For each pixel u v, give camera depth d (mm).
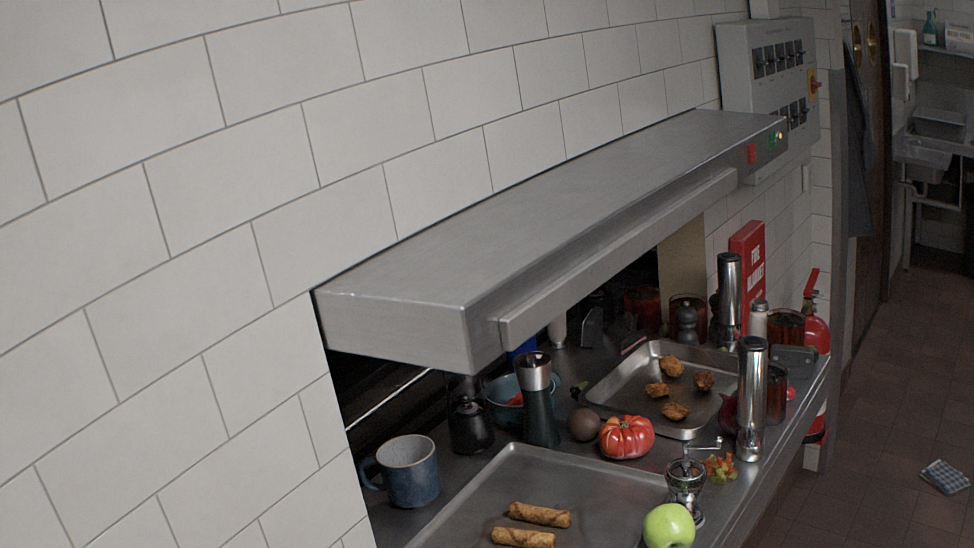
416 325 784
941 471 2732
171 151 657
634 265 2466
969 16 3396
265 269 789
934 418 3035
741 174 1207
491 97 974
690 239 1666
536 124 1066
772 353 1532
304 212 804
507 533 1270
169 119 642
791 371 1545
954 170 4008
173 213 683
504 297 782
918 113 3874
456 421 1467
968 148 3488
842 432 3058
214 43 645
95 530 720
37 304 606
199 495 810
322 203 819
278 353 838
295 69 728
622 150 1180
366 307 812
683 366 1649
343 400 3845
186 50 625
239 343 793
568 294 851
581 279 864
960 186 3685
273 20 683
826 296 2455
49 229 591
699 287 1726
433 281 804
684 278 1737
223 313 766
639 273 4638
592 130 1183
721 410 1401
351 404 3872
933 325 3688
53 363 636
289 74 724
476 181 1003
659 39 1274
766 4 1513
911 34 3077
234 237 746
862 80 2813
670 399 1552
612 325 1856
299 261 821
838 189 2196
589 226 878
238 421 823
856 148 2290
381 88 825
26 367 616
